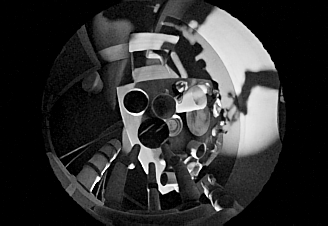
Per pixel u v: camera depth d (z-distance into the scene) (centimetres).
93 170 15.2
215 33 15.4
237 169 29.2
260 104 12.8
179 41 52.3
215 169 60.6
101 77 73.3
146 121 15.8
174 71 90.4
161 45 34.7
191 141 32.4
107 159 30.9
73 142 45.3
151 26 36.3
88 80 47.8
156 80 29.3
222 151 51.9
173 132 29.8
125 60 87.6
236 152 35.1
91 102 68.2
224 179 42.4
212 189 13.7
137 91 20.6
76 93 51.8
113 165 75.2
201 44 34.6
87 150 59.2
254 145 17.7
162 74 61.6
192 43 41.4
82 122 60.0
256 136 17.0
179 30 39.3
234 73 25.4
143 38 23.8
